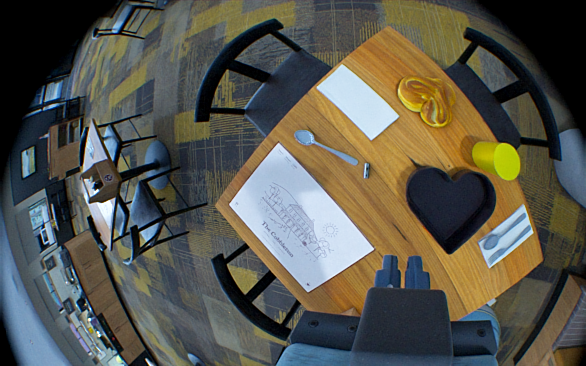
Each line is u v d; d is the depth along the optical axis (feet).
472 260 1.789
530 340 3.452
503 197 1.423
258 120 2.954
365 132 1.735
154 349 15.091
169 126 5.402
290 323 6.661
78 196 11.518
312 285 2.630
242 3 2.988
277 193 2.315
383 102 1.560
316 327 0.330
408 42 1.179
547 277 2.956
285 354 0.292
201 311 8.451
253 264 6.218
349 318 0.335
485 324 0.246
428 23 2.095
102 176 3.254
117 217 5.809
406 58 1.279
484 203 1.520
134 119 5.854
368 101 1.605
